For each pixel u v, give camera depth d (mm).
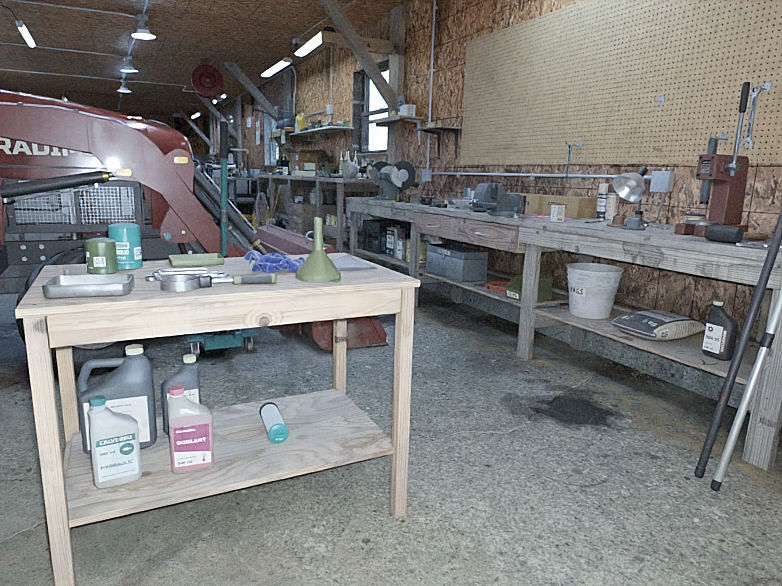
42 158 2610
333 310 1380
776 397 1871
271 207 7689
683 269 2106
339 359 1956
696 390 2617
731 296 2552
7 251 2706
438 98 4683
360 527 1554
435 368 2854
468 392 2548
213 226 2888
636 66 2892
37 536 1481
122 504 1275
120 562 1391
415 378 2706
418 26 4894
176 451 1381
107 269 1419
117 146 2609
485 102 4065
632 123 2945
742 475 1886
